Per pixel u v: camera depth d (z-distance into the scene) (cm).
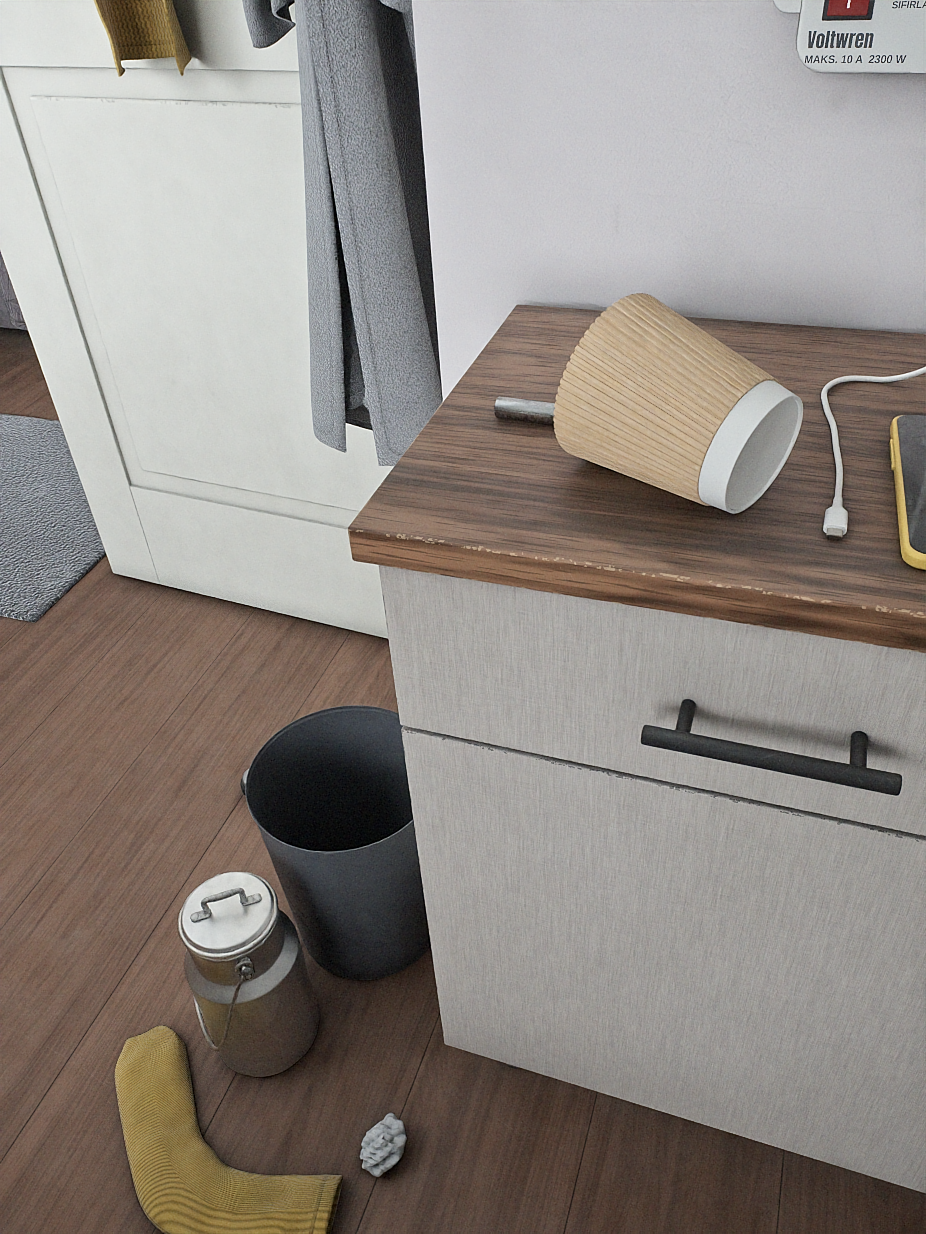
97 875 131.5
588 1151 100.6
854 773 53.1
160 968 120.0
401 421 113.7
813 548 53.4
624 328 54.6
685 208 75.4
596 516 57.1
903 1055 72.9
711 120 71.2
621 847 68.9
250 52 113.5
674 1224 95.0
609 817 67.4
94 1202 99.6
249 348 139.9
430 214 82.5
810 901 65.8
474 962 85.1
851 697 54.4
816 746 57.4
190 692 158.9
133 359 150.2
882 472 59.0
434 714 66.9
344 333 114.2
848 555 52.7
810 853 63.0
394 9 99.8
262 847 133.5
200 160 124.8
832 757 57.5
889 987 68.6
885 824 59.3
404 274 105.0
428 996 115.0
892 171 69.3
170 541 172.6
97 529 197.6
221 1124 105.0
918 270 72.7
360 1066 109.0
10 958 122.4
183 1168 99.7
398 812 123.9
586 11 69.6
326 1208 95.6
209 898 96.5
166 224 132.8
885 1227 93.7
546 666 60.6
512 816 70.9
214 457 155.9
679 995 77.8
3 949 123.4
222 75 117.2
